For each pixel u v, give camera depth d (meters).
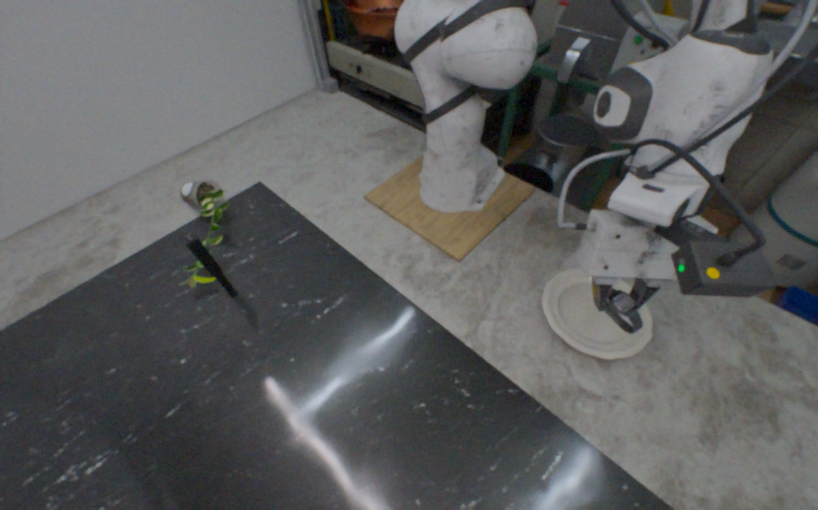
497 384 0.581
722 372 0.579
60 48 0.735
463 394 0.573
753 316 0.638
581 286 0.668
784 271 1.507
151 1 0.798
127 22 0.788
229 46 0.960
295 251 0.772
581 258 0.503
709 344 0.609
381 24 2.088
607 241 0.454
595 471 0.502
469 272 0.721
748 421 0.534
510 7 0.506
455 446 0.528
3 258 0.794
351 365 0.610
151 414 0.573
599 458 0.511
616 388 0.571
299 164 0.961
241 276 0.736
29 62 0.714
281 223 0.826
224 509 0.491
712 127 0.348
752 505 0.472
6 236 0.833
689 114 0.360
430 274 0.722
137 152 0.935
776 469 0.495
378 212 0.837
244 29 0.964
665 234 0.414
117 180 0.936
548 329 0.638
